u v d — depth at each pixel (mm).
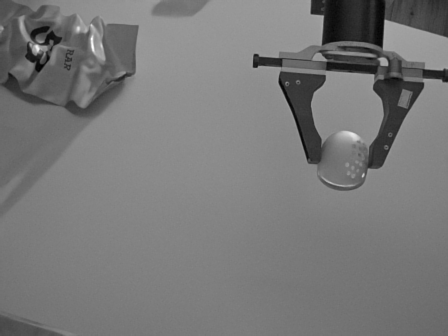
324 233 882
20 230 843
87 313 804
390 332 830
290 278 849
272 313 826
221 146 927
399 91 685
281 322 822
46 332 169
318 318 829
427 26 2148
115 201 874
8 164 883
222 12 1036
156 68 976
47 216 855
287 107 967
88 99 921
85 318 801
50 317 797
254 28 1028
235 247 861
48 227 848
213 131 937
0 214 850
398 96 684
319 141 681
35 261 826
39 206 860
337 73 1004
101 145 909
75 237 846
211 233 866
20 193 866
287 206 895
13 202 859
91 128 920
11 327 168
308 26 1040
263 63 698
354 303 842
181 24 1018
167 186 891
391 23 1060
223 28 1022
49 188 873
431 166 946
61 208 862
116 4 1023
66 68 937
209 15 1031
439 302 854
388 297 850
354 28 676
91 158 899
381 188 922
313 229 883
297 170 921
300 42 1024
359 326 829
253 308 826
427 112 988
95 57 930
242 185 903
